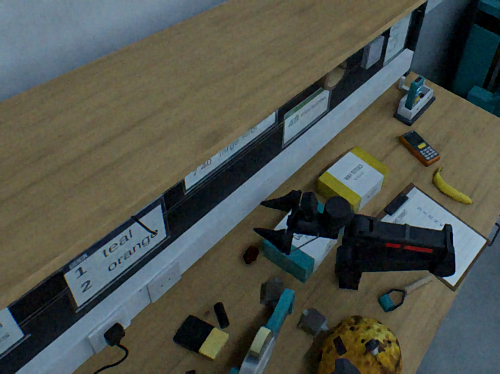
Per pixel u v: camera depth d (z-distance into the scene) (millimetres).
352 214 1160
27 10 676
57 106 689
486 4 2442
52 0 699
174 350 1149
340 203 1160
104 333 1037
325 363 1106
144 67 784
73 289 949
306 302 1296
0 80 688
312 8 1019
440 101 2060
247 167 1323
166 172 639
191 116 723
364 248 1210
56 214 566
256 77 818
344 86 1641
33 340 920
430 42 2439
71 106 694
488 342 2206
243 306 1257
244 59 848
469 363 2119
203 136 697
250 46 880
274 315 1161
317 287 1333
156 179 628
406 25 1886
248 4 984
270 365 1163
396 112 1928
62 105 692
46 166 612
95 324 1022
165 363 1125
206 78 792
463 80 2703
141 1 832
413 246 1214
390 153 1772
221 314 1213
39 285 869
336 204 1155
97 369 1090
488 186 1739
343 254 1281
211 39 874
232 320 1225
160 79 770
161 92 749
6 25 661
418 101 1956
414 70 2424
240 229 1423
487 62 2564
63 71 766
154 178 628
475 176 1765
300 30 949
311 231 1170
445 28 2558
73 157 629
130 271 1084
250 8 975
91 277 978
